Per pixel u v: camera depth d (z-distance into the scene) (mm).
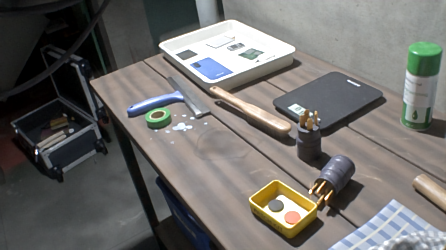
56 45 4122
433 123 810
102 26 2173
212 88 995
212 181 771
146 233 1768
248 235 648
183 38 1317
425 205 635
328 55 1103
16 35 2926
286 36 1235
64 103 2550
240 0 1375
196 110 972
